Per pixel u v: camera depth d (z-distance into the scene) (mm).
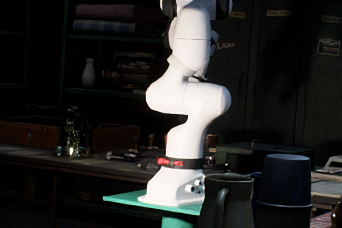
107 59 6322
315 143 5106
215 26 5390
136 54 6183
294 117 5163
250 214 1818
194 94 2820
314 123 5105
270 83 5229
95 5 5898
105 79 5998
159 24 6230
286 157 1499
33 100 6672
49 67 6705
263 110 5256
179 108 2844
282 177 1486
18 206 4047
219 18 2916
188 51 2815
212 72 5411
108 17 5839
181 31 2822
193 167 2839
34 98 6667
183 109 2843
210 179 1806
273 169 1494
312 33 5092
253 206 1966
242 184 1796
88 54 6531
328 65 5052
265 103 5248
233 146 3540
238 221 1795
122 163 3520
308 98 5117
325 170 3339
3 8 6728
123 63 6190
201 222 1818
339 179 3271
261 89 5258
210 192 1810
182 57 2822
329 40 5043
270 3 5211
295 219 1488
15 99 6756
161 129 5972
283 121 5197
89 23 5893
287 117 5184
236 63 5331
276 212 1487
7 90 6741
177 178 2802
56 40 6665
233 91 5347
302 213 1492
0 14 6708
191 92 2824
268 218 1494
